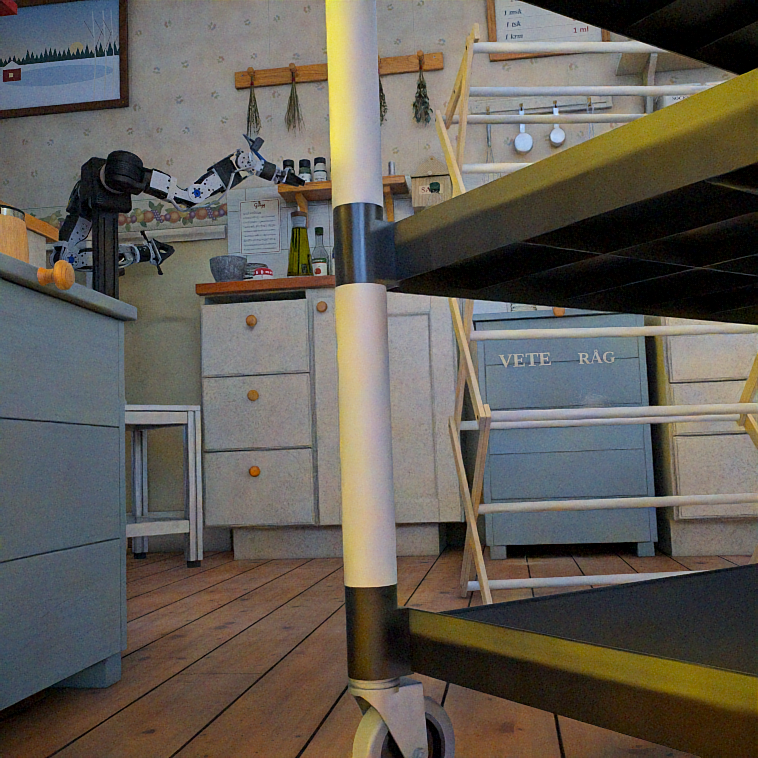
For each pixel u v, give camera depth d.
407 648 0.735
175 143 3.304
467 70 1.631
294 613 1.737
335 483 2.702
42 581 1.030
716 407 1.580
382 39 3.229
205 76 3.311
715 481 2.375
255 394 2.726
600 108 3.087
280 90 3.266
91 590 1.148
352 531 0.733
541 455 2.537
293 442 2.731
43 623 1.028
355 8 0.771
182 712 1.056
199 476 2.649
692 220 0.661
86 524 1.144
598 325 2.547
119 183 2.641
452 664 0.690
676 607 0.808
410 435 2.691
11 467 0.978
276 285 2.765
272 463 2.734
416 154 3.174
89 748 0.931
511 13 3.160
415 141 3.179
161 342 3.244
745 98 0.489
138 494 2.951
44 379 1.057
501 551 2.533
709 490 2.375
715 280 0.924
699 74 3.062
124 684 1.206
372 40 0.778
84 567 1.133
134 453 2.966
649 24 1.055
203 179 2.766
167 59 3.338
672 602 0.835
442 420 2.674
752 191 0.571
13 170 3.385
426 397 2.694
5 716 1.067
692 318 1.046
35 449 1.029
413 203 3.039
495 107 3.118
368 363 0.742
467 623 0.676
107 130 3.346
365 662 0.720
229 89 3.294
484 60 3.170
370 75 0.771
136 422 2.551
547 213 0.614
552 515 2.518
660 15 1.044
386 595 0.728
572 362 2.548
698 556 2.436
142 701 1.113
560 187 0.605
